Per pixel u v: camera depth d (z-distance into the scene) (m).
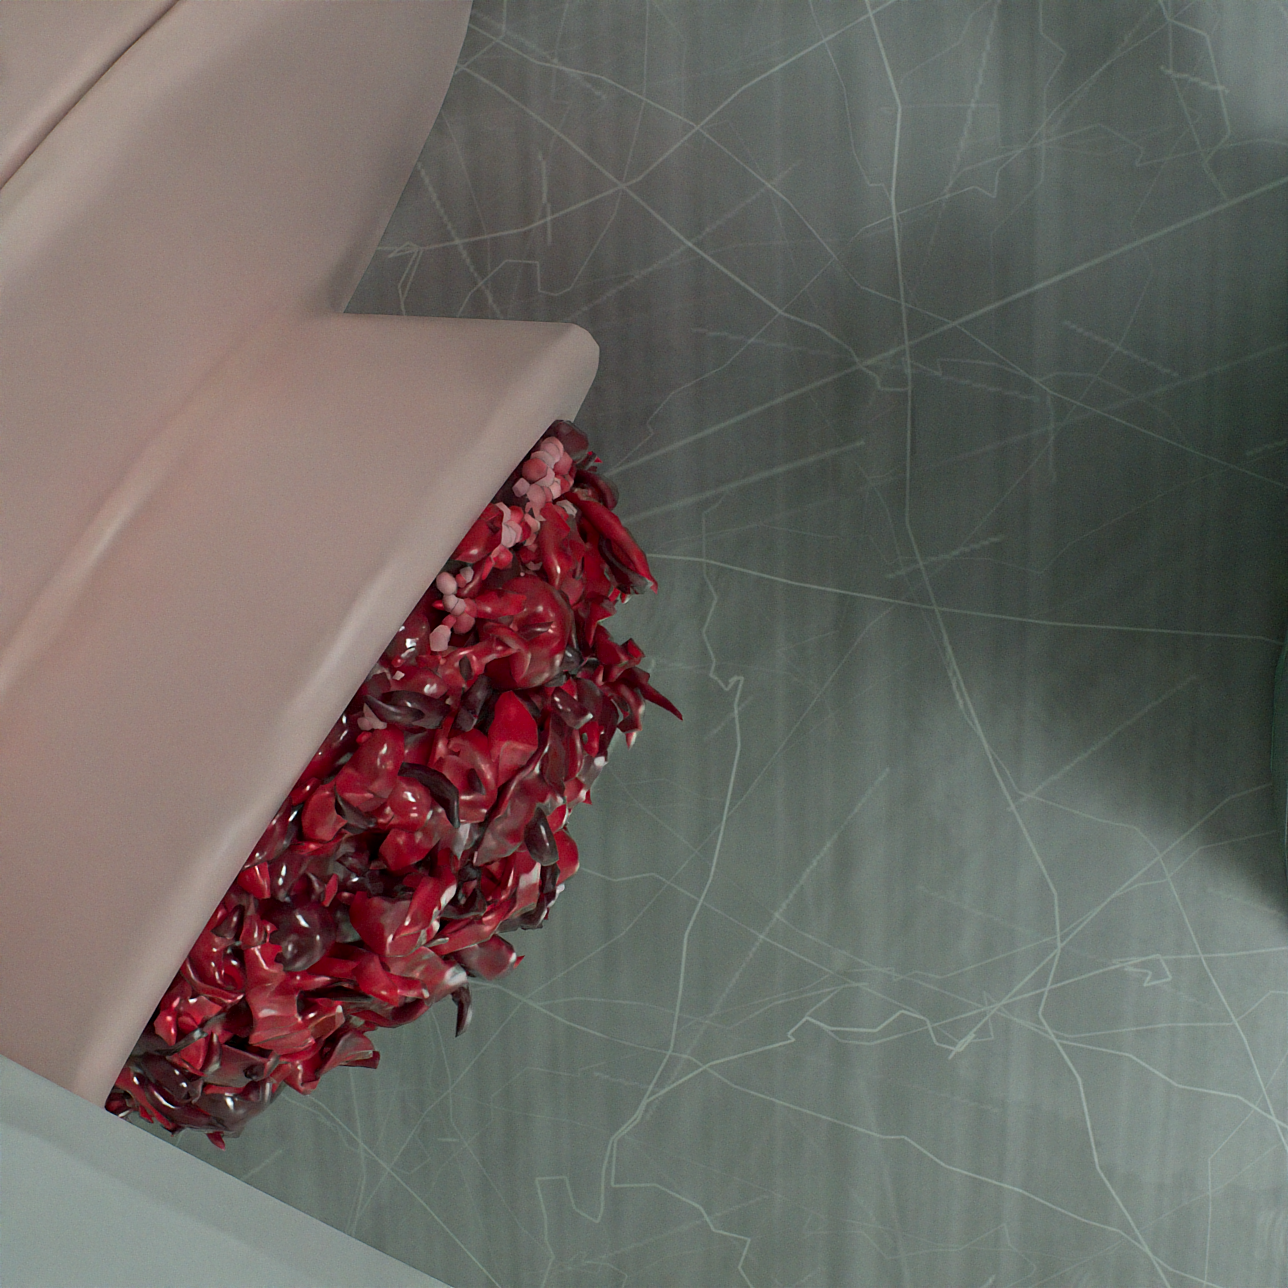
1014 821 0.219
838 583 0.214
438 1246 0.237
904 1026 0.226
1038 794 0.218
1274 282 0.203
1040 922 0.222
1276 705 0.205
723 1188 0.233
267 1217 0.055
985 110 0.201
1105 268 0.204
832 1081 0.228
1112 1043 0.225
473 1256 0.237
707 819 0.221
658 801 0.221
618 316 0.208
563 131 0.204
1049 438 0.208
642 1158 0.232
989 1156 0.229
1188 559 0.210
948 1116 0.228
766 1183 0.232
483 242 0.208
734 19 0.200
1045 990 0.224
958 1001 0.225
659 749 0.220
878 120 0.202
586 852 0.223
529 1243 0.236
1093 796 0.218
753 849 0.222
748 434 0.211
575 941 0.226
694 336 0.208
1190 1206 0.229
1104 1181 0.229
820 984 0.225
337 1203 0.237
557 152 0.205
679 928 0.225
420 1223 0.237
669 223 0.206
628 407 0.211
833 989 0.225
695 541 0.214
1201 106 0.199
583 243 0.207
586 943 0.226
